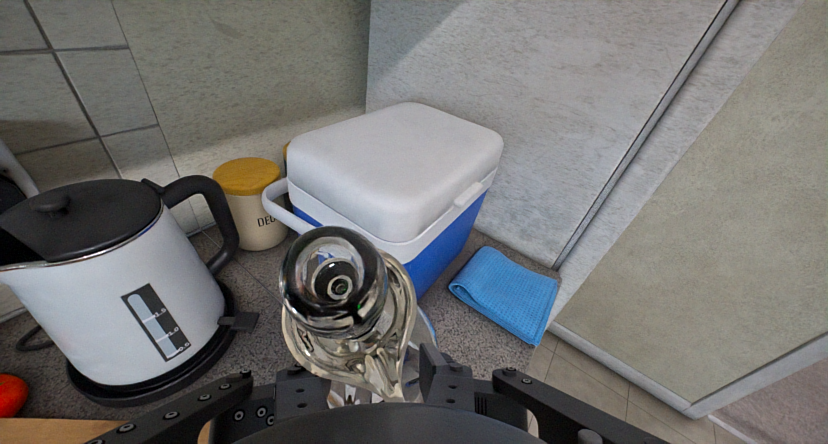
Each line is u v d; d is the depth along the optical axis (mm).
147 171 459
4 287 390
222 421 94
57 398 345
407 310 95
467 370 113
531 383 101
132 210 286
